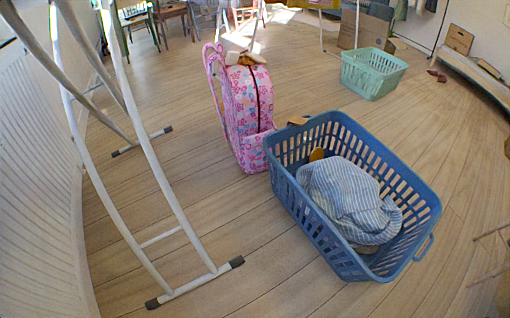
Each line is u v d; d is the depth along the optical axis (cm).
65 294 29.1
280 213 76.8
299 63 169.0
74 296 32.2
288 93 133.3
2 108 24.0
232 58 63.1
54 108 72.7
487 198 74.2
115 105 130.2
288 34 236.5
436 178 86.2
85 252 59.8
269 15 335.4
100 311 46.0
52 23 28.4
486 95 187.9
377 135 107.2
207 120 113.8
